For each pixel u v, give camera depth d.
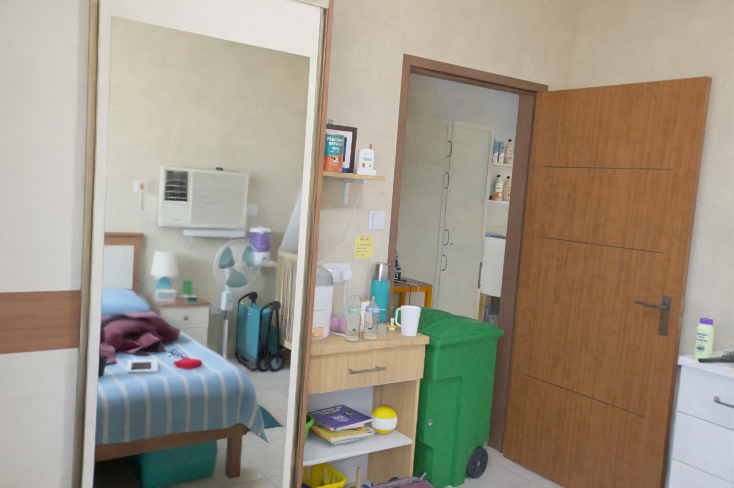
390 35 2.912
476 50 3.211
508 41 3.326
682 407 2.588
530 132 3.556
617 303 3.093
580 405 3.252
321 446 2.669
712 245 2.979
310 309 2.155
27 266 1.697
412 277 5.408
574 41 3.608
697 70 3.048
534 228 3.482
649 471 2.967
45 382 1.754
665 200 2.911
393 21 2.913
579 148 3.265
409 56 2.980
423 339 2.734
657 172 2.941
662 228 2.920
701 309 3.017
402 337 2.701
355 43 2.814
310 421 2.622
